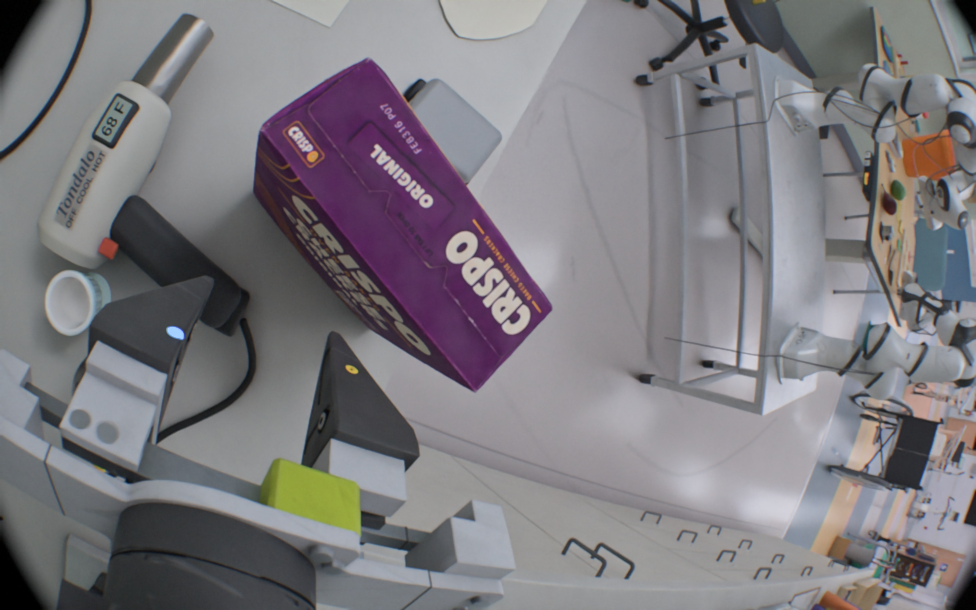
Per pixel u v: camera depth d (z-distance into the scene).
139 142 0.261
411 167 0.216
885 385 1.117
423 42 0.422
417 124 0.215
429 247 0.223
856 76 1.929
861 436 3.512
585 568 0.789
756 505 2.514
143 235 0.279
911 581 3.632
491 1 0.447
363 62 0.200
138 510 0.078
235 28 0.335
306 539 0.092
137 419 0.093
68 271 0.244
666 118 1.816
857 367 1.204
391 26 0.405
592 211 1.666
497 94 0.466
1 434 0.062
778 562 1.529
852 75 1.955
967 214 0.994
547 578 0.579
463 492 1.009
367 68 0.201
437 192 0.223
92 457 0.081
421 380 1.423
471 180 0.462
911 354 1.033
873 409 3.016
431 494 0.886
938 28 1.372
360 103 0.201
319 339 0.407
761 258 2.222
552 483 1.697
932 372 0.971
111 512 0.081
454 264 0.230
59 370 0.287
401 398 1.398
